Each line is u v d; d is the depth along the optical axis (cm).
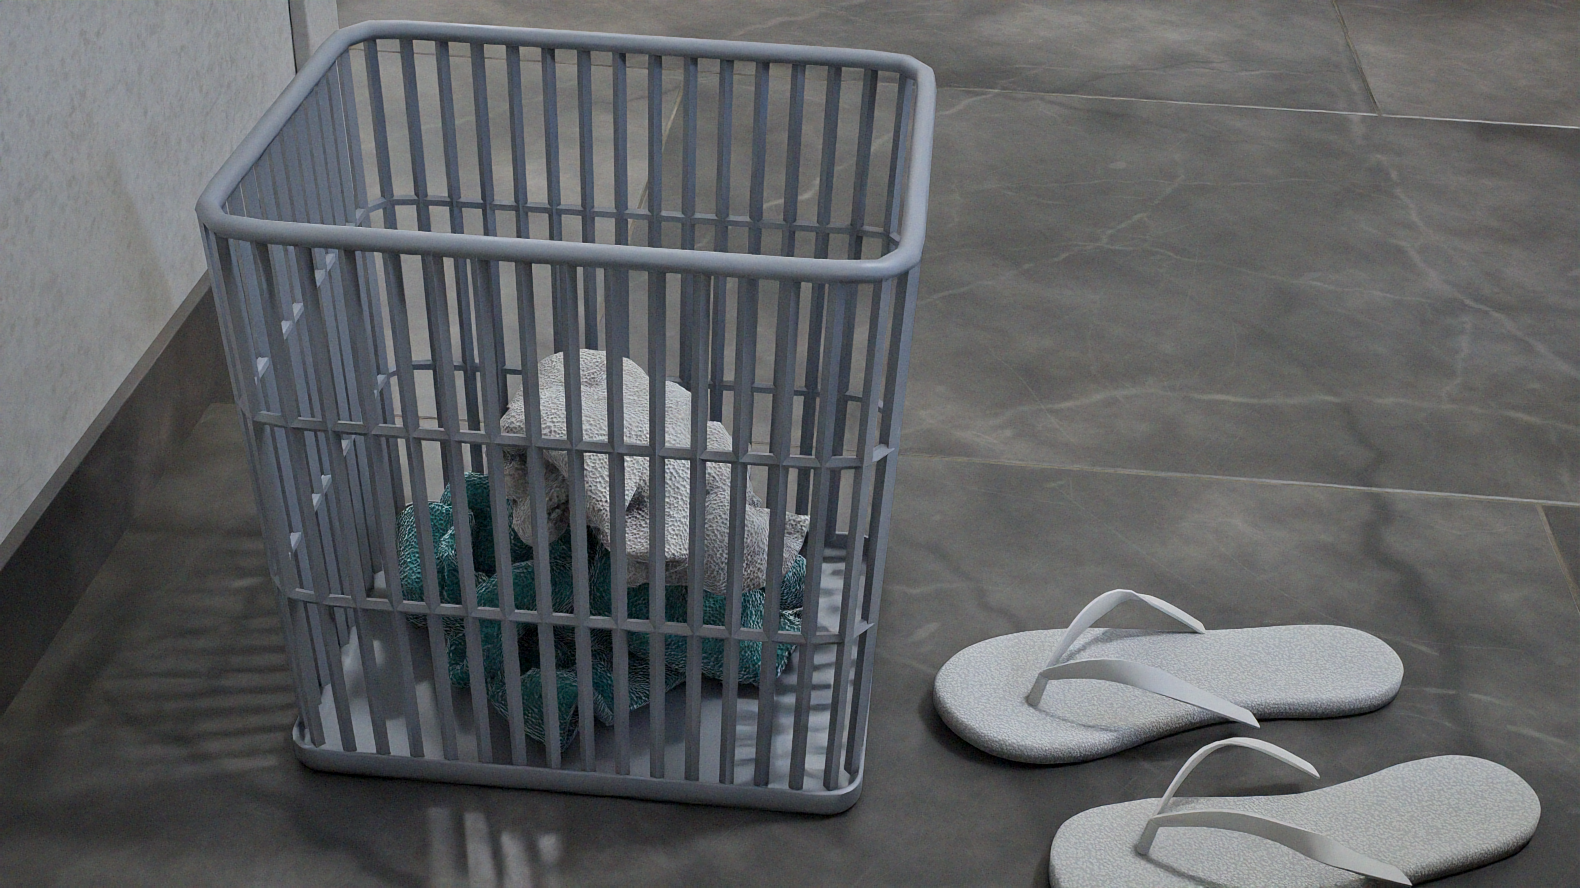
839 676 89.5
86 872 89.5
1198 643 104.2
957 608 108.3
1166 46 181.9
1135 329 135.9
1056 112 167.9
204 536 111.7
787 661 100.9
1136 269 143.5
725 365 129.9
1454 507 118.4
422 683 101.0
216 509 114.0
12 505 99.7
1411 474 121.3
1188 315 137.8
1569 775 98.3
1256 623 108.0
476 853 91.3
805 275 77.2
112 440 109.0
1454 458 123.1
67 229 103.6
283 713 99.1
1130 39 183.1
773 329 134.2
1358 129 166.8
